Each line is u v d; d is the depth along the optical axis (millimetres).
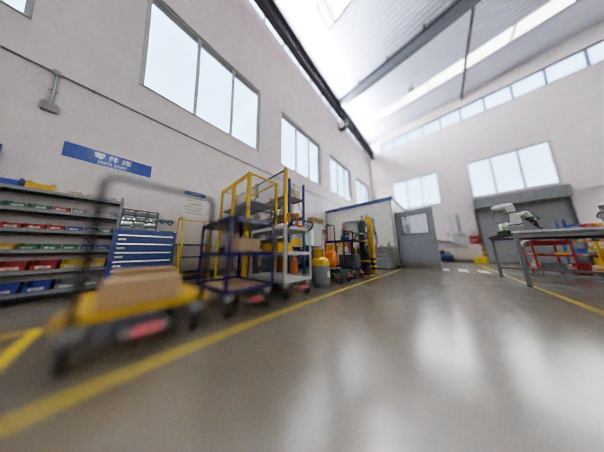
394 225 5780
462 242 9950
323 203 7907
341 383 658
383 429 503
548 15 8030
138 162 3131
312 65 7872
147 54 3531
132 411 582
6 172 2276
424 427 514
